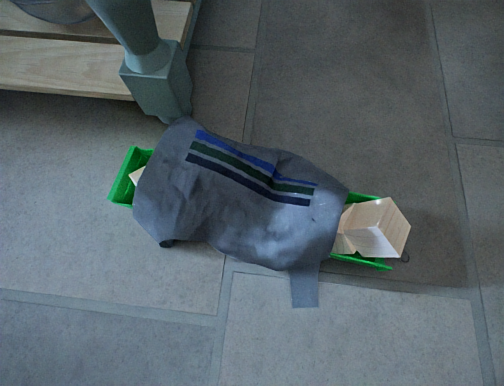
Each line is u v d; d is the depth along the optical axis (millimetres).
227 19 671
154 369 410
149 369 410
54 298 447
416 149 537
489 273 453
